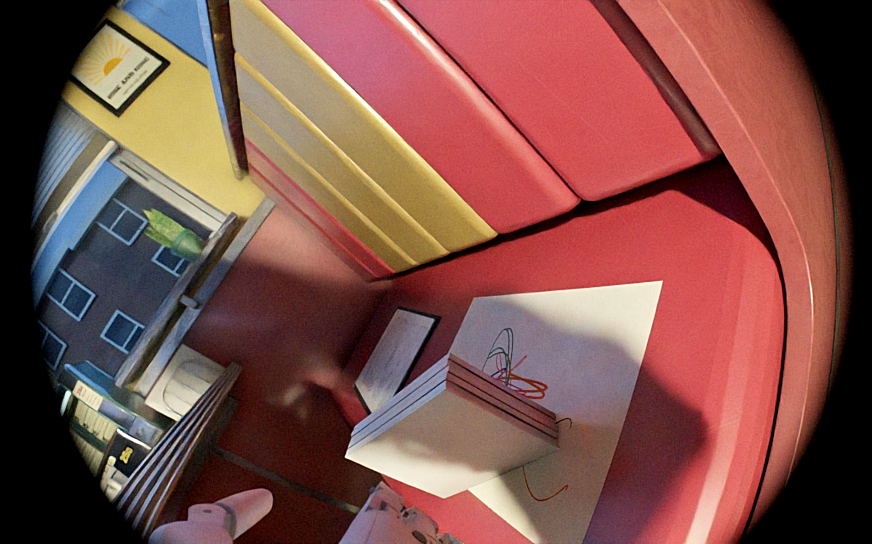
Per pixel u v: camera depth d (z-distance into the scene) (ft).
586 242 1.415
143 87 3.157
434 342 2.093
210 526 0.294
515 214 1.405
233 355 3.237
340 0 1.074
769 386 0.684
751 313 0.750
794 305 0.726
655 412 0.802
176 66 3.366
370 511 0.367
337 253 3.591
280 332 3.451
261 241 3.507
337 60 1.315
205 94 3.464
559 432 1.006
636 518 0.691
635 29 0.695
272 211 3.596
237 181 3.491
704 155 0.798
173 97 3.321
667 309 0.935
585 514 0.791
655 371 0.864
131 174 3.231
